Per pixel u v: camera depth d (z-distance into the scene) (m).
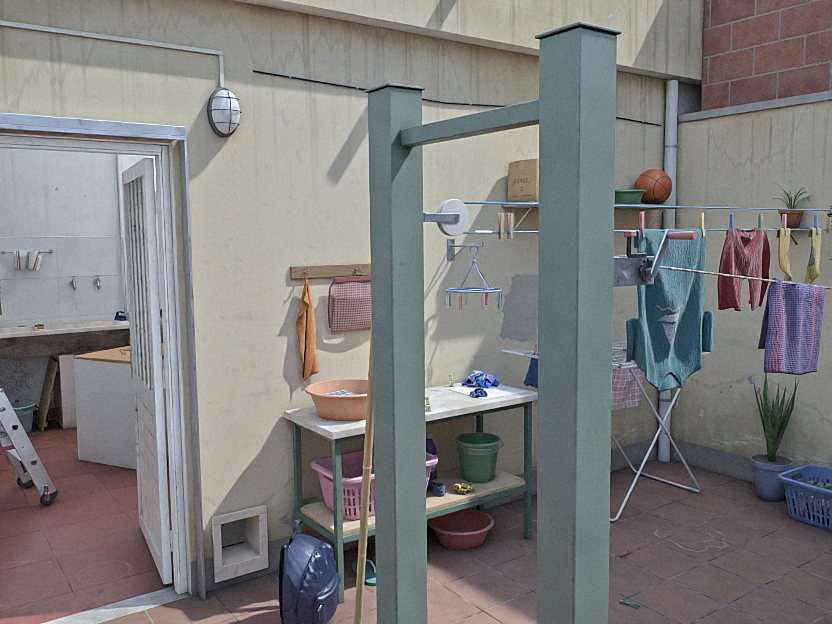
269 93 3.407
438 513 3.579
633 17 4.654
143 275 3.484
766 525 4.101
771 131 4.548
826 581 3.440
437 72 3.951
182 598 3.346
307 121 3.529
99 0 2.960
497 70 4.193
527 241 4.426
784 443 4.610
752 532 4.008
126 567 3.666
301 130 3.514
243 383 3.437
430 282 4.027
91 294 6.771
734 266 2.719
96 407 5.317
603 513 1.384
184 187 3.163
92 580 3.531
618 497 4.560
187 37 3.172
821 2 4.419
